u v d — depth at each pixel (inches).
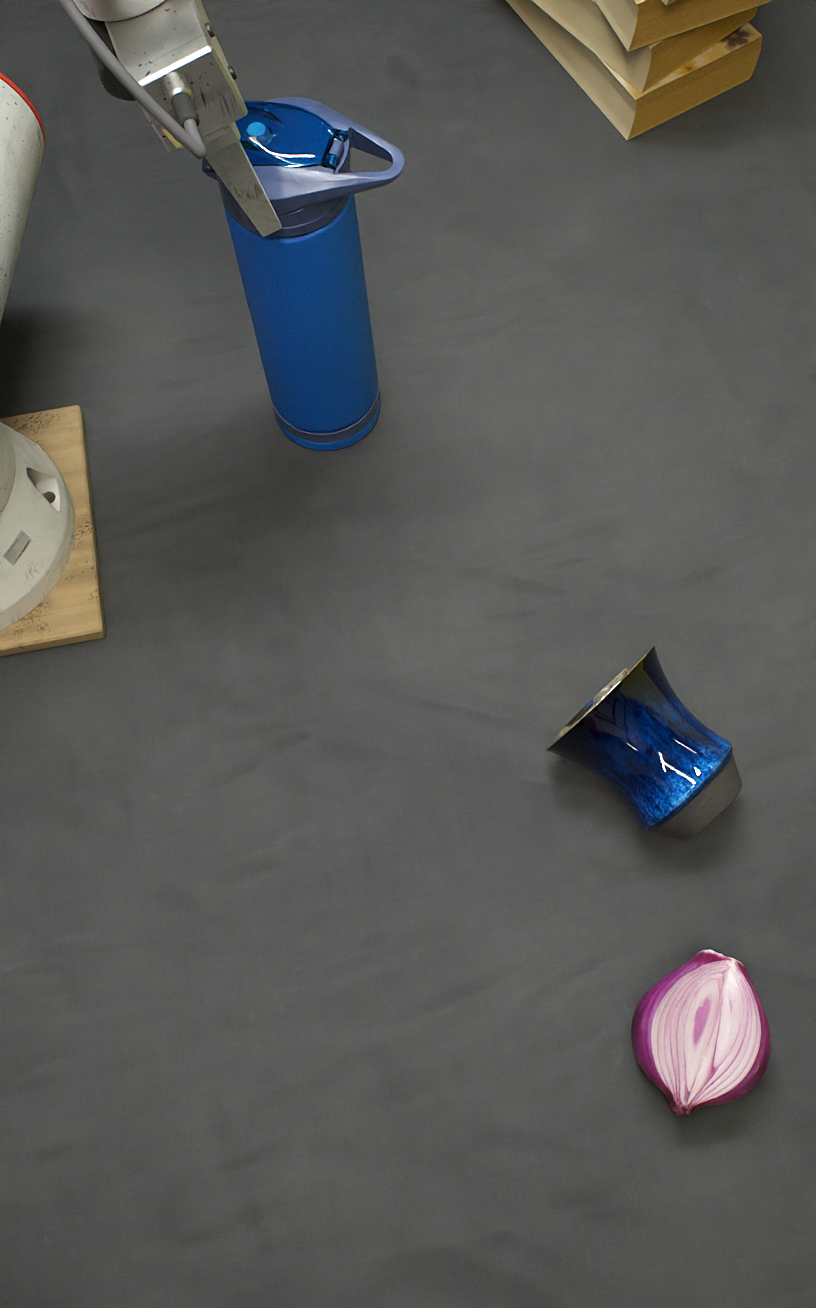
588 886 31.73
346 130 28.24
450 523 35.57
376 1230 29.03
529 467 36.13
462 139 40.56
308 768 33.10
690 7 36.86
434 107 41.08
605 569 34.88
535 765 32.92
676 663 33.81
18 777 33.29
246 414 37.10
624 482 35.85
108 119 41.37
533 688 33.69
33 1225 29.33
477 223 39.33
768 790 32.46
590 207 39.40
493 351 37.60
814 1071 29.96
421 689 33.79
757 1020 28.22
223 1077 30.37
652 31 37.09
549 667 33.89
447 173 40.08
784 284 38.10
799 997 30.58
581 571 34.89
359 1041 30.56
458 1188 29.30
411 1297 28.51
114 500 36.21
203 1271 28.85
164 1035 30.77
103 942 31.64
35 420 36.70
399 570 35.09
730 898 31.50
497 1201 29.17
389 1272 28.71
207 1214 29.28
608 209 39.35
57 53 42.50
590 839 32.16
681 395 36.82
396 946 31.36
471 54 41.85
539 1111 29.85
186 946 31.53
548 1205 29.10
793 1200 28.96
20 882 32.27
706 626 34.17
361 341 33.28
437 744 33.22
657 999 28.47
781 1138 29.45
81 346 38.17
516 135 40.54
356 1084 30.21
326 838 32.41
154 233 39.62
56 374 37.84
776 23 41.88
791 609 34.26
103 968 31.41
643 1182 29.21
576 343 37.60
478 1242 28.87
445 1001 30.83
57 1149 29.91
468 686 33.78
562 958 31.11
